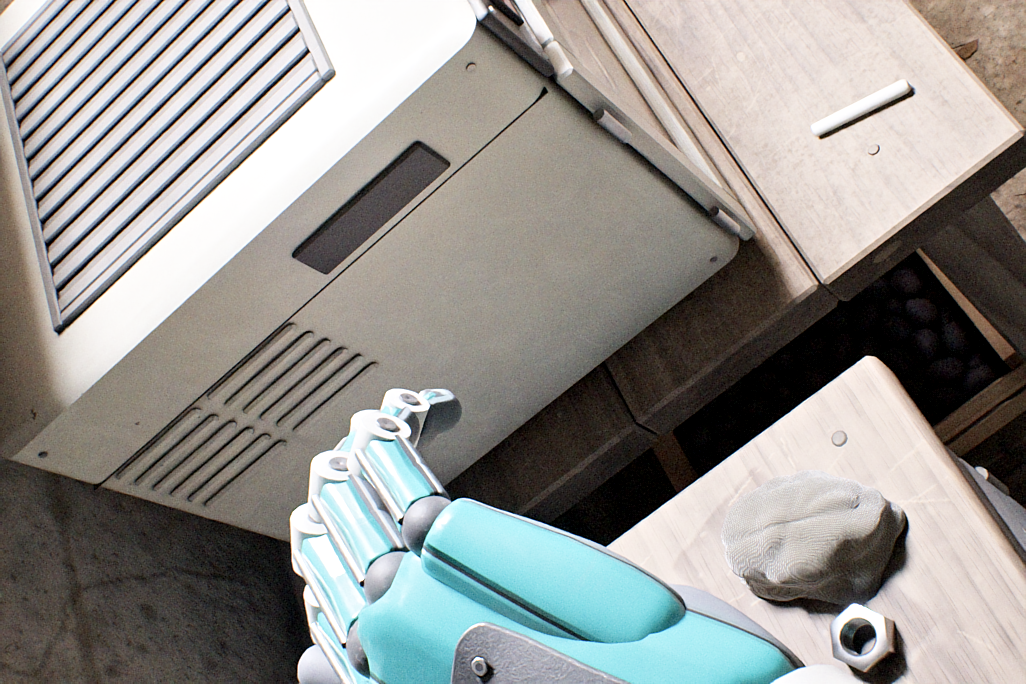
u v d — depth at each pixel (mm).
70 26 916
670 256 893
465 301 848
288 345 816
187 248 760
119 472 847
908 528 723
